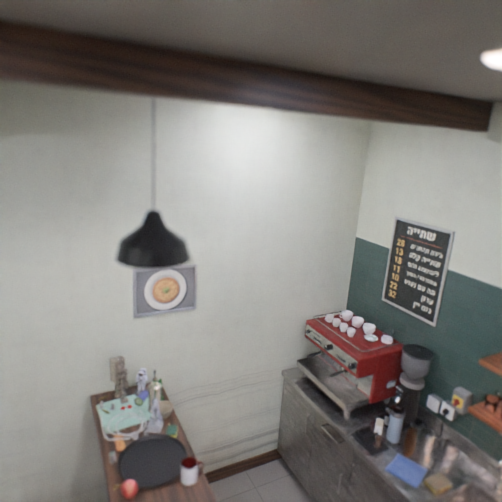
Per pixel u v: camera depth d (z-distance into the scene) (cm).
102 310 249.4
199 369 294.5
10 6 102.9
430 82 174.3
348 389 290.1
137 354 268.3
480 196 234.7
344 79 175.4
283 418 338.4
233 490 321.9
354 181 315.2
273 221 290.3
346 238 327.1
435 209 262.2
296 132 279.7
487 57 117.2
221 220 270.9
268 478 335.8
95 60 130.0
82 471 272.2
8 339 228.6
